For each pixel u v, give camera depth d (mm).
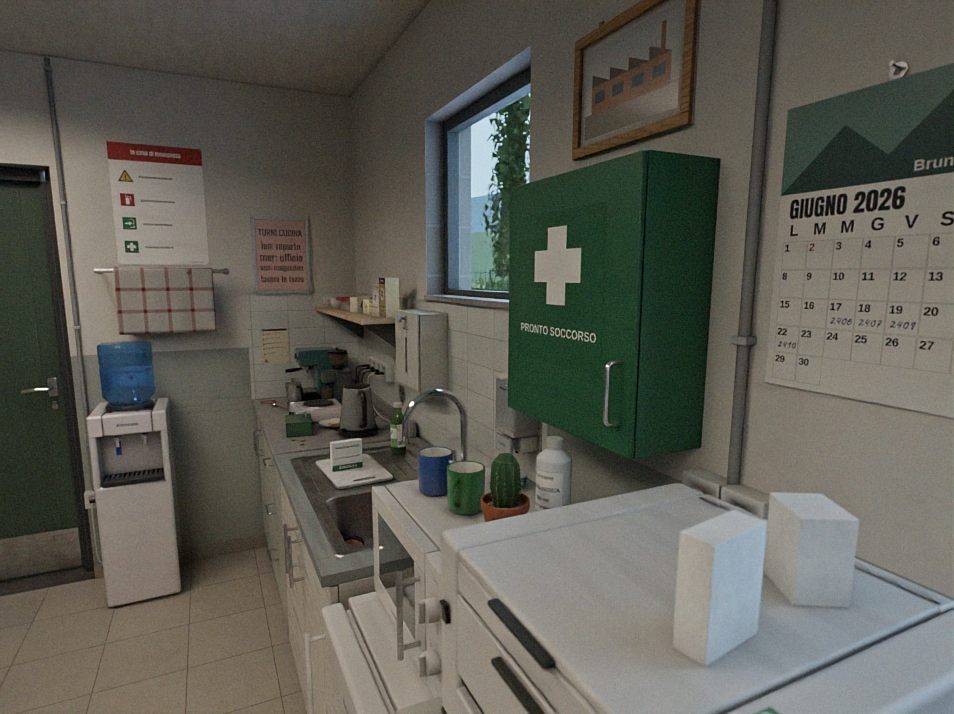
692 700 400
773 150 884
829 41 796
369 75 2835
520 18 1525
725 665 436
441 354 2128
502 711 539
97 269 2727
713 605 427
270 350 3213
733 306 970
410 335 2146
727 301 981
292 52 2557
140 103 2786
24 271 2812
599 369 1038
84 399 2845
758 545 455
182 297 2890
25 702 2128
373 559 1401
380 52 2555
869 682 418
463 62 1858
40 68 2604
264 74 2837
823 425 841
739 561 441
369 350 3187
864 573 571
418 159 2291
